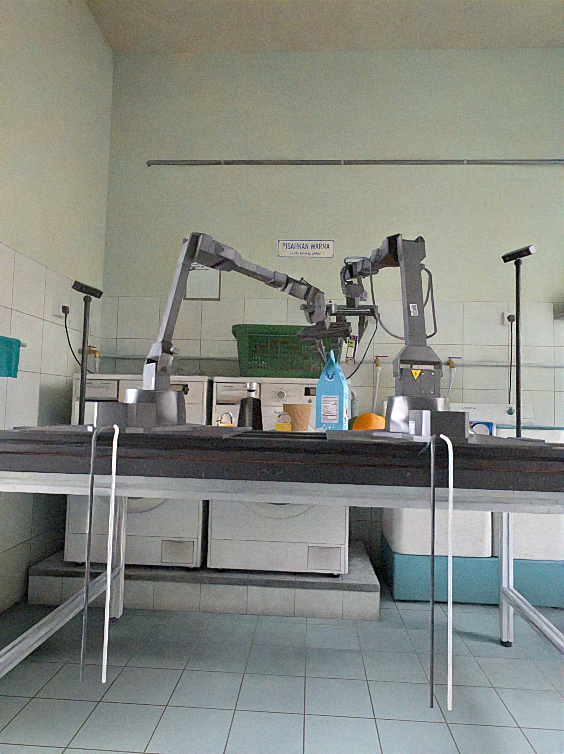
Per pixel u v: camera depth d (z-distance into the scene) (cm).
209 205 297.8
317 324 136.9
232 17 276.1
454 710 147.5
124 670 164.7
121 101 305.1
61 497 254.5
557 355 280.9
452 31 282.1
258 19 277.1
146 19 279.2
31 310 223.5
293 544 213.7
